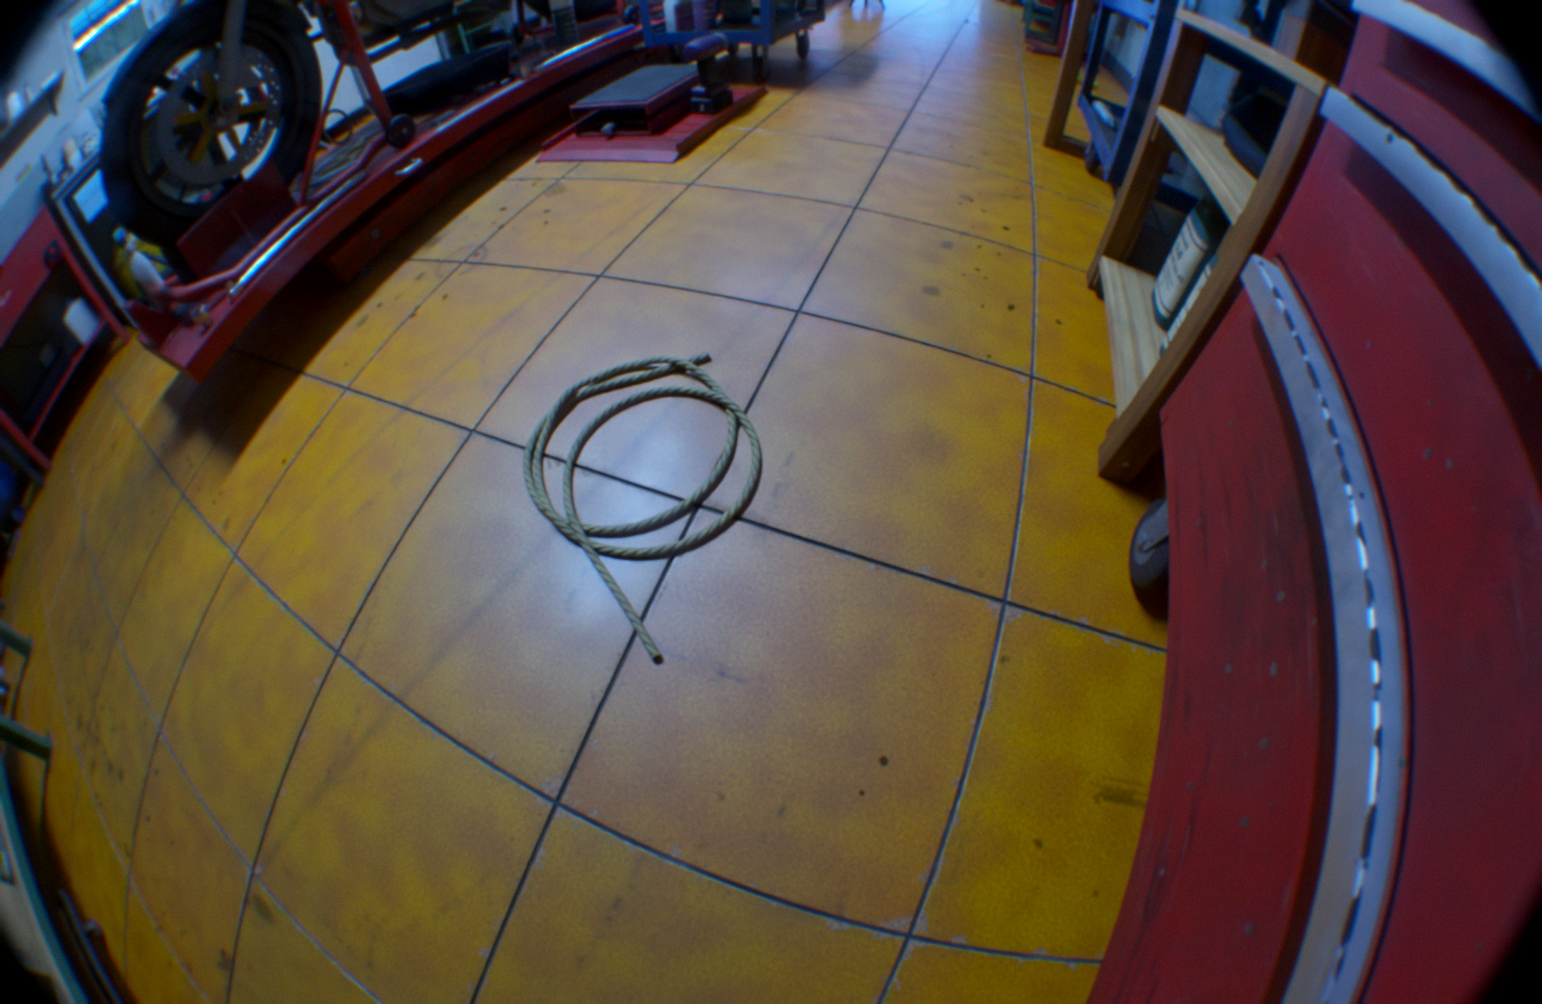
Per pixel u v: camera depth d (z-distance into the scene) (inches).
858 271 30.75
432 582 21.19
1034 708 17.84
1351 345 6.48
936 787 16.70
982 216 34.71
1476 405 2.78
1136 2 19.05
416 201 36.92
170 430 28.92
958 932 13.88
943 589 20.48
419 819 15.98
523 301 30.79
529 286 31.60
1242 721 8.16
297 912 12.82
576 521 21.67
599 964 13.61
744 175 38.09
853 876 15.28
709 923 14.55
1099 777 16.20
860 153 40.27
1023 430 24.33
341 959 12.10
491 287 31.99
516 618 20.35
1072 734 17.18
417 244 36.94
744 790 16.99
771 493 22.94
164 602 20.31
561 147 43.42
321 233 27.54
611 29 51.96
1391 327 5.06
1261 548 9.36
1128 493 22.36
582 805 16.68
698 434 24.66
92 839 9.94
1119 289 25.99
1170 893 7.69
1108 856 14.56
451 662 19.36
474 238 36.03
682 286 30.44
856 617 20.07
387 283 34.19
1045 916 13.75
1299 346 7.69
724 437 24.52
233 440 26.95
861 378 26.15
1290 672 7.12
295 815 15.28
